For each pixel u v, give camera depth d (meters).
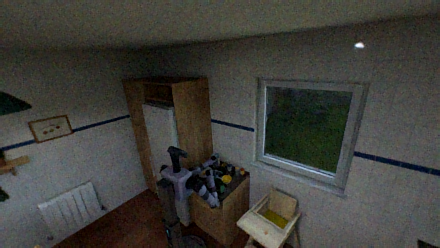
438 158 1.258
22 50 1.973
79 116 2.464
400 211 1.486
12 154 2.055
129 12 0.675
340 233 1.868
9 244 2.177
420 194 1.375
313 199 1.946
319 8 0.755
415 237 1.478
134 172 3.257
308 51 1.555
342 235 1.861
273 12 0.787
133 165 3.218
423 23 1.123
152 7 0.626
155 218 2.857
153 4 0.593
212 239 2.480
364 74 1.365
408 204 1.439
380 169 1.483
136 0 0.547
